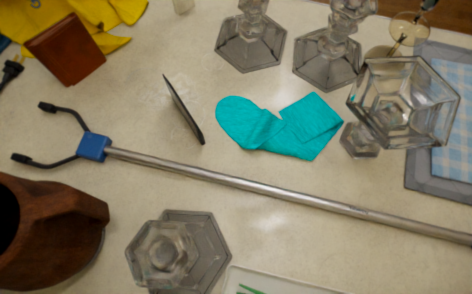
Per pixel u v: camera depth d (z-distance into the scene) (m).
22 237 0.280
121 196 0.464
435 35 0.572
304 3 0.593
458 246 0.447
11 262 0.276
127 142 0.493
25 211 0.287
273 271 0.432
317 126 0.502
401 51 0.559
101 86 0.526
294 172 0.481
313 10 0.587
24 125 0.501
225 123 0.504
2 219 0.385
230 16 0.580
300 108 0.513
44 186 0.343
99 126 0.502
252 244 0.444
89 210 0.318
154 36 0.562
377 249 0.444
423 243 0.448
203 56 0.549
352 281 0.430
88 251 0.379
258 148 0.476
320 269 0.434
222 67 0.542
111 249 0.439
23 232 0.281
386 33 0.572
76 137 0.495
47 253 0.318
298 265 0.436
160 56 0.548
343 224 0.455
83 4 0.559
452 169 0.474
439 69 0.534
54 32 0.432
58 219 0.329
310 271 0.433
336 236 0.449
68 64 0.487
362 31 0.573
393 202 0.467
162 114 0.511
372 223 0.456
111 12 0.575
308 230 0.452
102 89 0.525
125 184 0.471
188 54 0.550
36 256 0.305
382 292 0.425
